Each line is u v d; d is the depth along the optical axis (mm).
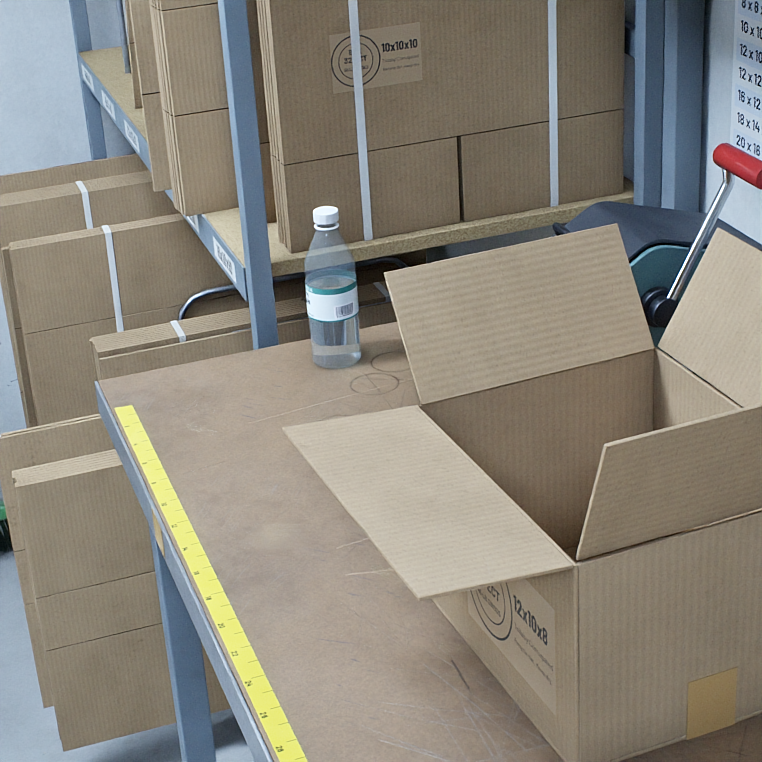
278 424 1957
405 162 2240
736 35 2074
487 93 2240
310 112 2164
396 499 1356
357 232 2259
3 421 3703
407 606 1594
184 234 3079
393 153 2229
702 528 1301
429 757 1387
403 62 2179
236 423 1966
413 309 1536
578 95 2288
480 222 2304
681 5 2109
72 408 3178
